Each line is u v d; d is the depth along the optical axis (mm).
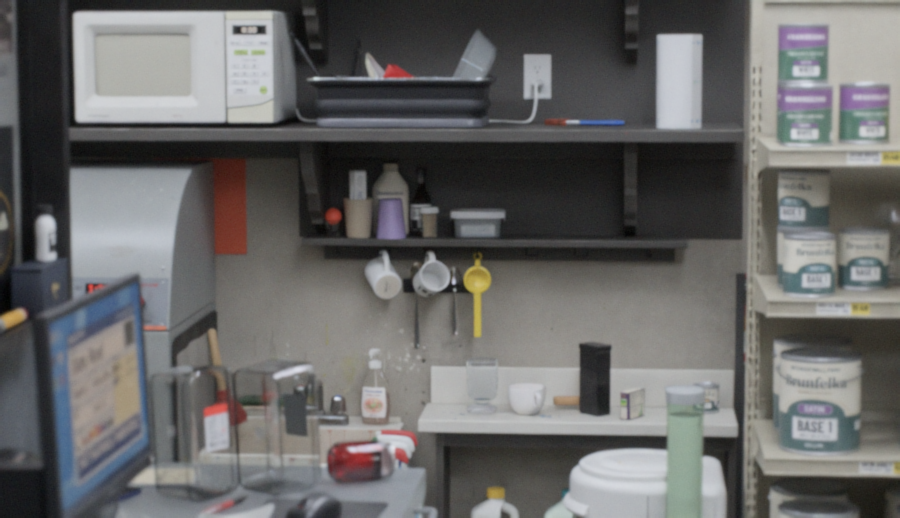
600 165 5451
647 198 5449
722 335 5471
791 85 4093
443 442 5353
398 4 5452
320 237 5427
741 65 5390
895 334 4499
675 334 5482
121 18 5127
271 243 5553
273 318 5575
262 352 5588
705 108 5410
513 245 5354
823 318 4509
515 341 5522
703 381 5469
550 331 5511
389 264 5413
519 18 5428
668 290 5471
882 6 4425
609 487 4393
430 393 5559
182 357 5093
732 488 5296
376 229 5482
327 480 3273
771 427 4434
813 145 4083
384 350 5557
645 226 5458
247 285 5571
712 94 5405
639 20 5401
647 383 5483
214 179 5542
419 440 5575
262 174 5534
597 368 5334
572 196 5467
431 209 5376
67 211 3480
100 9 5525
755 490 4541
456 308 5527
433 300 5530
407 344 5550
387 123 5125
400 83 5095
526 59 5433
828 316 4084
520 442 5335
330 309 5558
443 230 5507
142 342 2815
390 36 5463
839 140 4226
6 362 3434
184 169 5215
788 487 4429
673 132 5027
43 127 3461
